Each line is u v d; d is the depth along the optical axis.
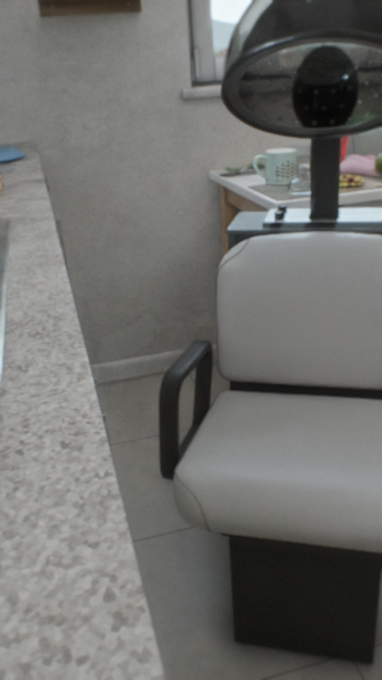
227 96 1.036
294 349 1.289
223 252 2.180
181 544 1.495
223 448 1.073
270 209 1.584
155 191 2.085
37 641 0.214
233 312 1.303
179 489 0.996
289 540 0.947
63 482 0.297
